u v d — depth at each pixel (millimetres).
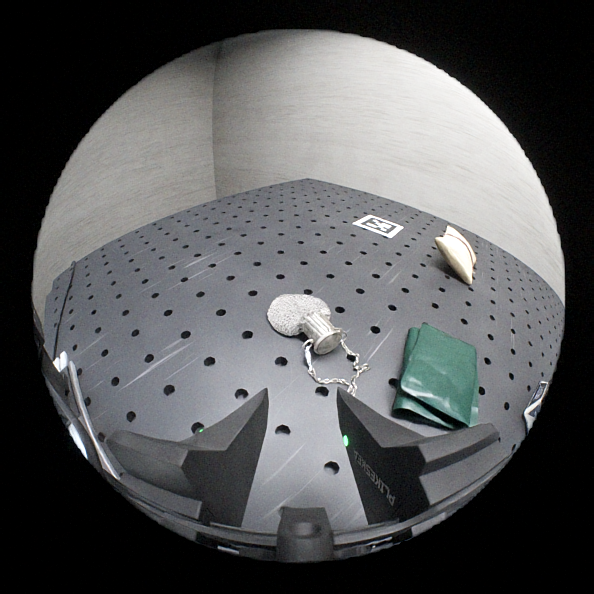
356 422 81
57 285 305
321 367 225
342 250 411
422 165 749
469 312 293
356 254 402
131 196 1233
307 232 464
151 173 1268
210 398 191
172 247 408
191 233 456
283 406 191
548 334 242
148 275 335
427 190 790
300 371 221
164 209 1495
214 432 70
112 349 217
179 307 281
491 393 185
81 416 119
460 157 619
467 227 742
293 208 579
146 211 1385
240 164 1427
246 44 759
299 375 217
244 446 75
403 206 679
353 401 96
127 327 247
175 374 206
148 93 813
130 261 376
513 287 359
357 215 563
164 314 273
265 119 1105
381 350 242
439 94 497
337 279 341
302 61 739
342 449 161
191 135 1334
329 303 299
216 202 623
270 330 260
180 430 162
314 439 168
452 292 330
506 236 626
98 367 193
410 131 698
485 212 656
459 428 157
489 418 162
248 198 647
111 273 339
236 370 217
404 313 289
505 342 243
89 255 398
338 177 1036
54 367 108
